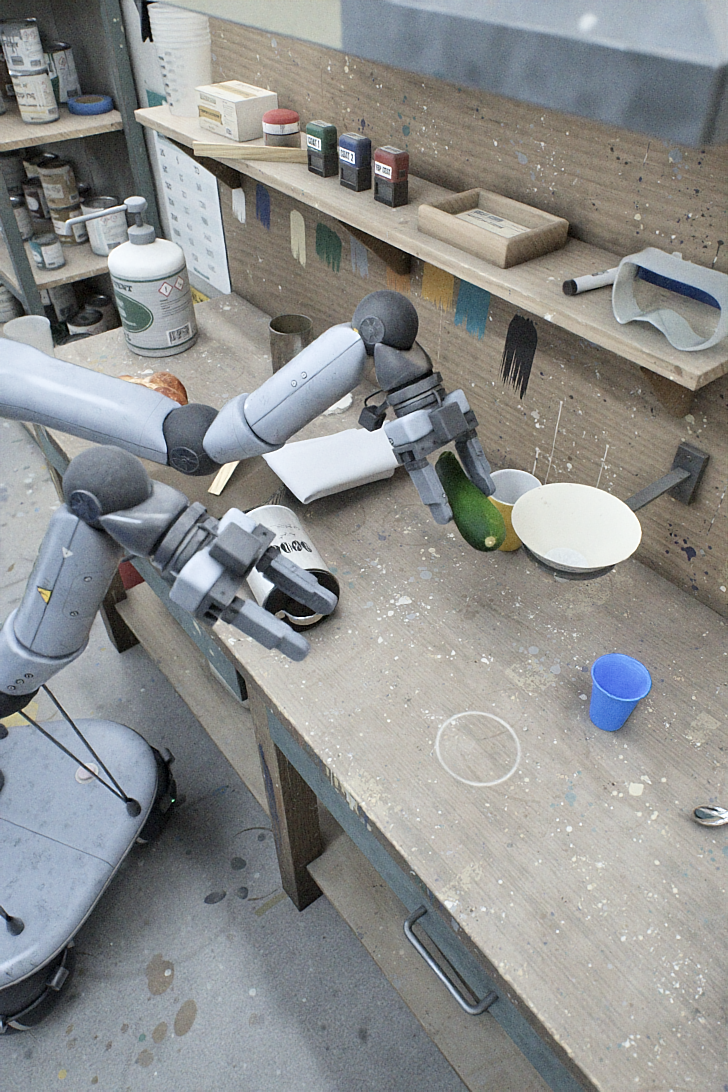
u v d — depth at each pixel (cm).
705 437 98.8
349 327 85.5
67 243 218.1
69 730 168.3
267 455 124.7
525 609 110.4
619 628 107.7
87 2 189.2
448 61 38.9
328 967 157.8
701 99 29.9
